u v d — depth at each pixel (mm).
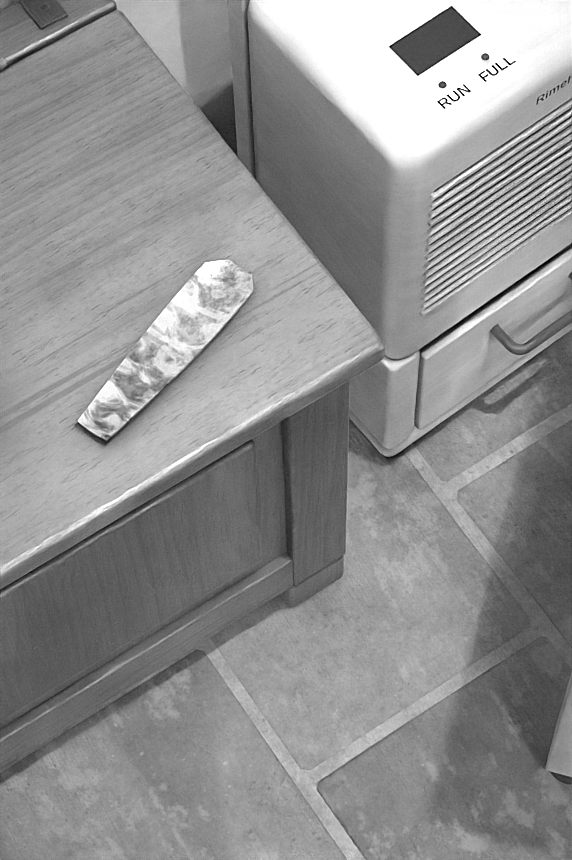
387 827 1744
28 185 1506
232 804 1756
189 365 1435
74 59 1558
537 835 1739
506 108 1504
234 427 1413
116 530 1501
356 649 1819
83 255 1478
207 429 1412
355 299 1702
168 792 1762
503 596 1839
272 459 1582
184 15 1759
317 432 1566
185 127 1528
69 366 1437
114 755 1778
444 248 1604
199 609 1724
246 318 1452
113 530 1499
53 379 1432
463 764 1769
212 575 1675
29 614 1526
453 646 1818
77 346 1444
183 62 1812
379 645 1820
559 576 1847
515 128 1535
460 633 1824
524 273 1756
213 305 1455
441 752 1774
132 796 1761
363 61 1503
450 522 1873
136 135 1525
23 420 1418
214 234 1484
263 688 1804
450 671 1808
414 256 1590
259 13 1536
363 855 1735
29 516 1385
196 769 1771
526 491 1886
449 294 1681
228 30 1814
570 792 1756
